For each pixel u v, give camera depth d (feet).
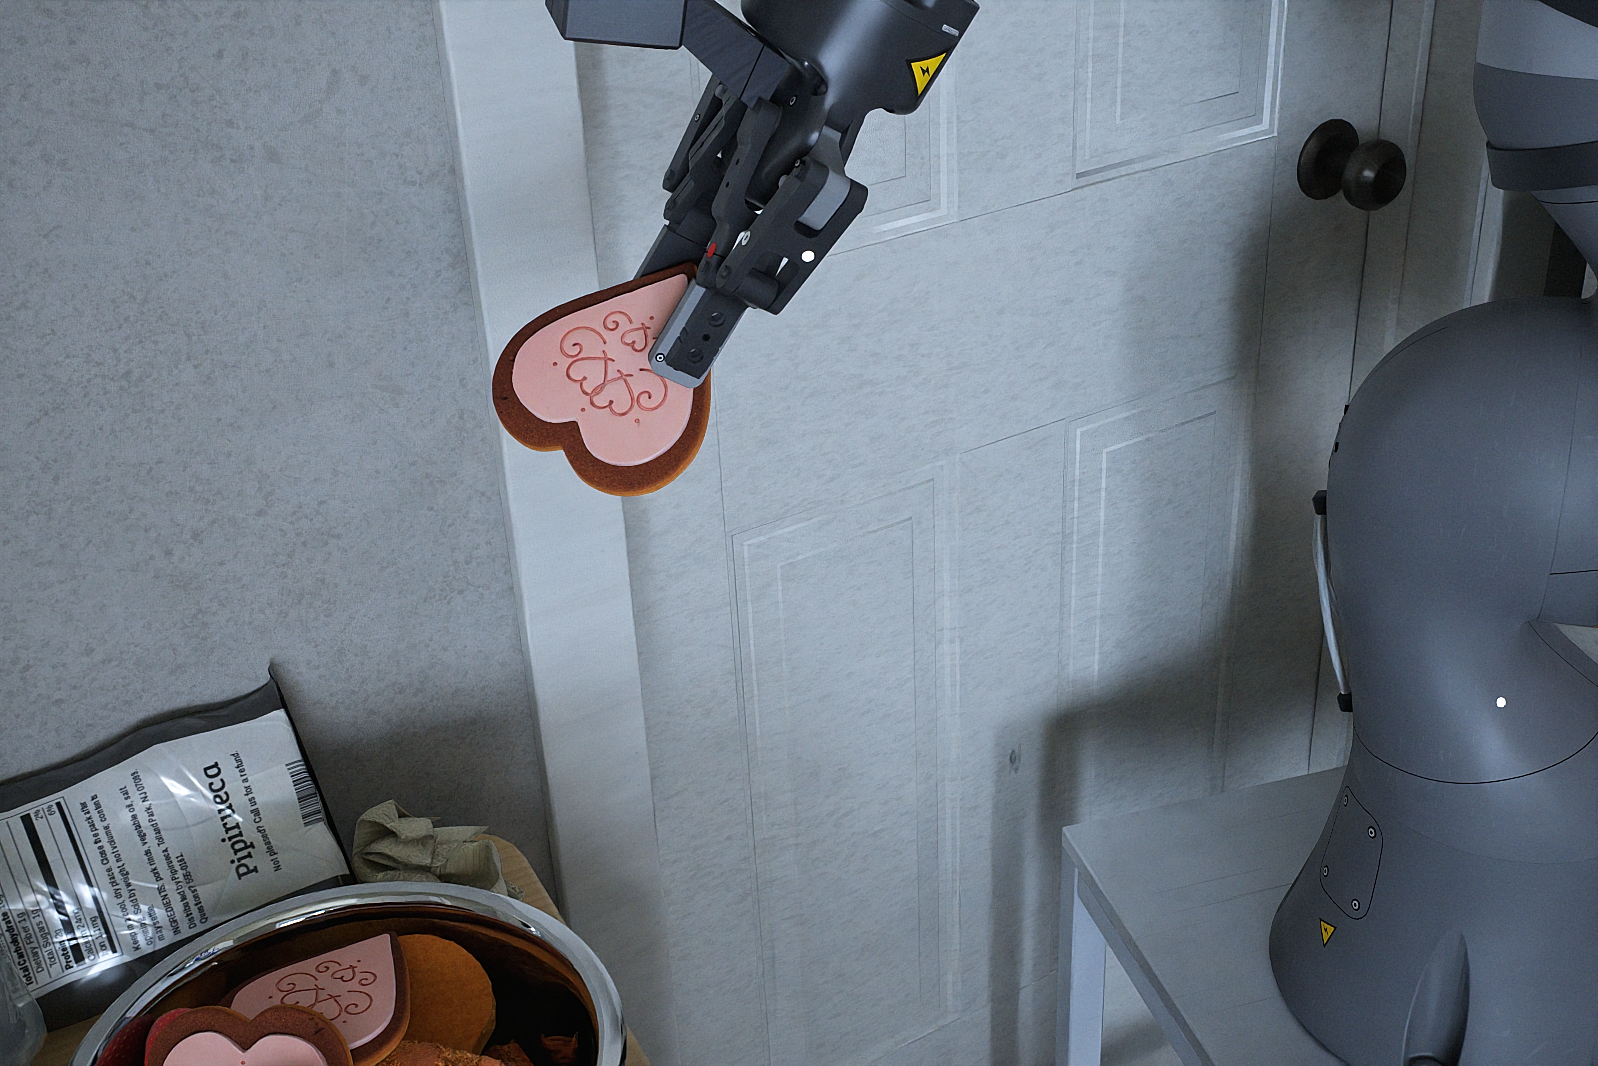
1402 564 3.208
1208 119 4.537
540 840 3.910
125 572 3.186
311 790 3.301
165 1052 2.560
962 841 5.119
